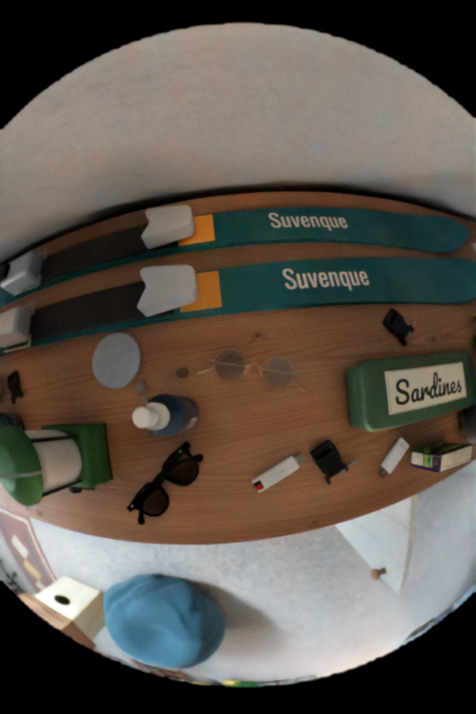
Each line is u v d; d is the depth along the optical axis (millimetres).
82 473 246
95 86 52
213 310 342
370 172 308
